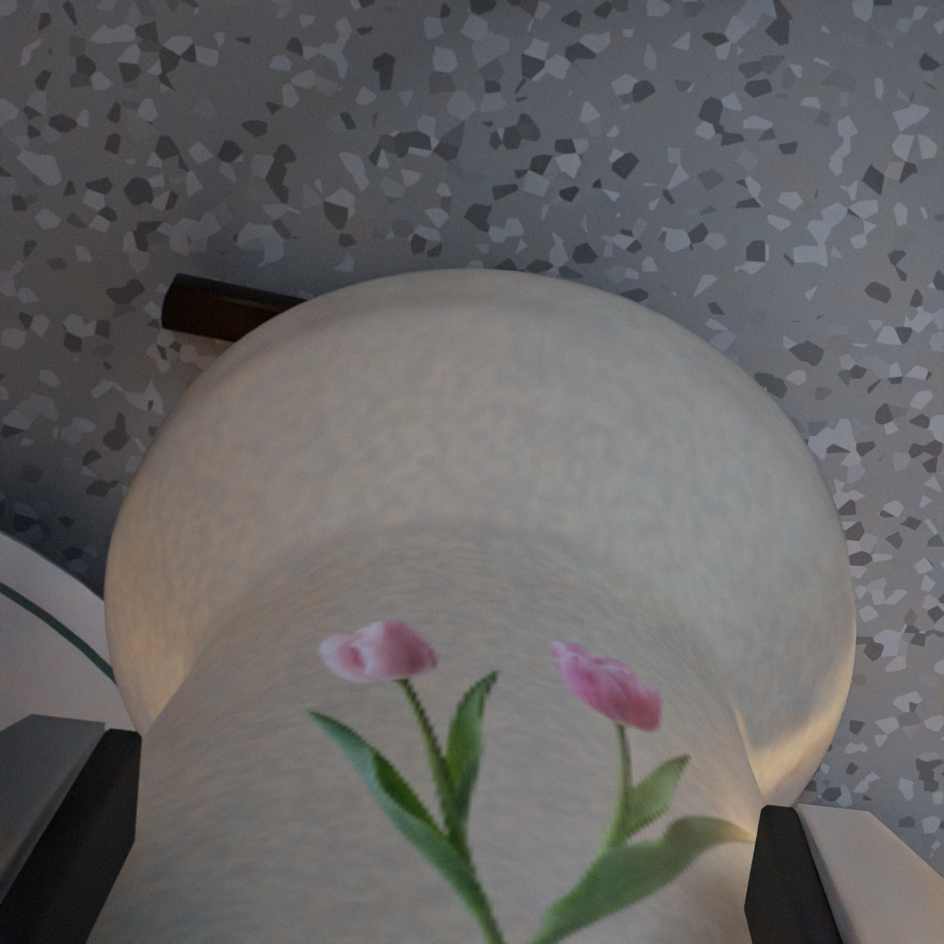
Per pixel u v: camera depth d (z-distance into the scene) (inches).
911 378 9.49
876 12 8.48
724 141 8.78
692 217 8.98
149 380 9.29
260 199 8.81
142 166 8.69
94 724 4.19
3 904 3.32
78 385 9.28
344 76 8.52
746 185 8.91
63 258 8.91
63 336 9.13
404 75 8.53
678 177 8.87
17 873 3.46
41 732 4.07
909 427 9.64
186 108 8.55
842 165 8.88
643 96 8.65
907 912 3.85
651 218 8.97
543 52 8.51
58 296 9.02
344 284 9.07
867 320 9.31
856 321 9.31
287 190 8.80
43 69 8.40
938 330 9.36
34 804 3.64
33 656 9.64
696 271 9.13
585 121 8.70
